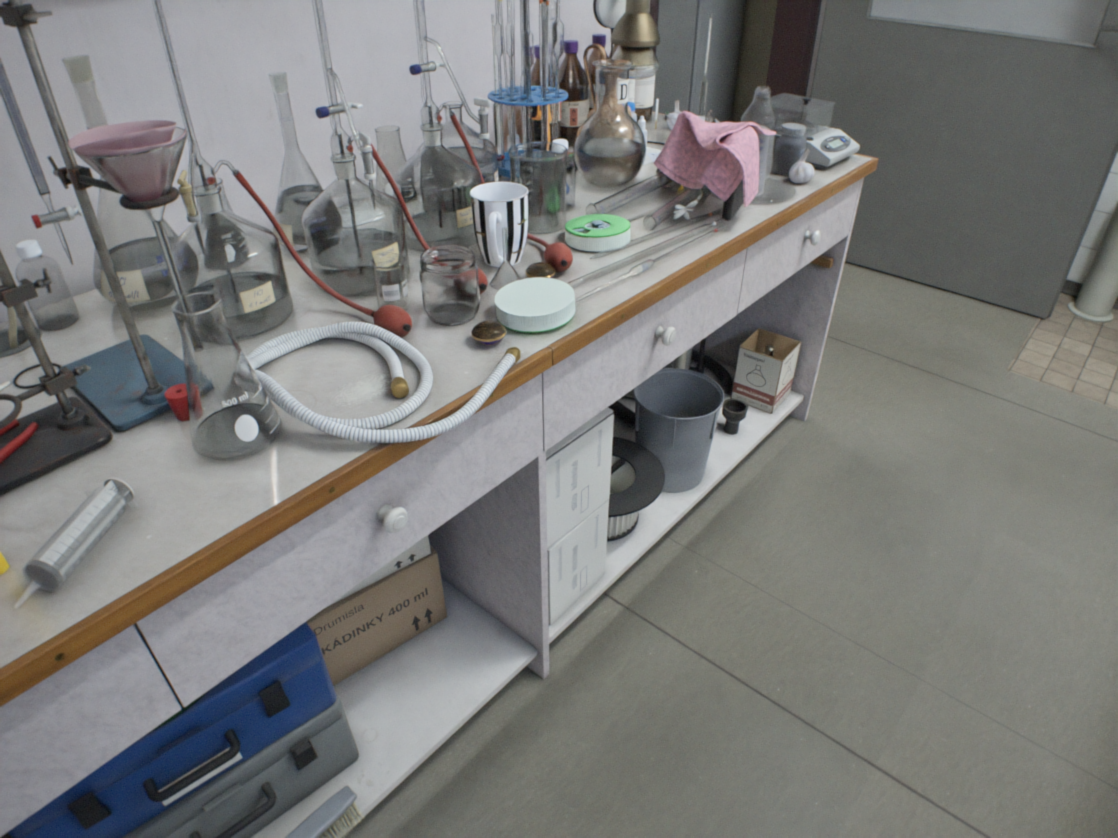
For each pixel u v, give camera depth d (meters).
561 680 1.513
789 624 1.624
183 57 1.190
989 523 1.874
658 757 1.374
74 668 0.667
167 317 1.116
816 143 1.685
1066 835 1.229
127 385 0.937
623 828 1.266
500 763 1.366
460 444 0.986
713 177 1.362
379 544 0.939
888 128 2.822
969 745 1.377
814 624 1.622
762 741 1.397
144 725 0.757
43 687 0.648
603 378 1.207
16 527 0.741
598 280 1.207
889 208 2.966
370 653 1.427
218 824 1.092
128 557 0.708
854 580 1.725
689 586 1.717
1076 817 1.254
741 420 2.004
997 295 2.849
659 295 1.200
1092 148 2.415
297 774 1.173
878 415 2.268
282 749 1.120
